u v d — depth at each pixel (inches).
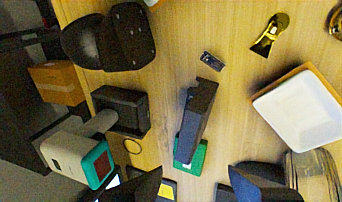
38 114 63.43
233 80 13.06
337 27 9.16
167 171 21.01
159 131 18.30
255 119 13.91
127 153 22.13
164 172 21.31
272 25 10.52
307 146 11.45
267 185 5.62
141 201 6.13
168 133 17.98
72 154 11.28
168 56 13.97
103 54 11.74
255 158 15.68
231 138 15.56
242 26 11.21
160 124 17.77
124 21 10.85
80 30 11.38
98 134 14.21
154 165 21.35
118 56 11.06
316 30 10.03
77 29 11.38
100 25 10.92
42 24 60.74
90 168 11.08
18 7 54.17
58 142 12.06
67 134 12.71
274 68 11.71
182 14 12.13
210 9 11.39
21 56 56.53
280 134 11.60
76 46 11.59
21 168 60.80
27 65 58.35
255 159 15.73
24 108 59.22
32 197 65.37
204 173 18.92
